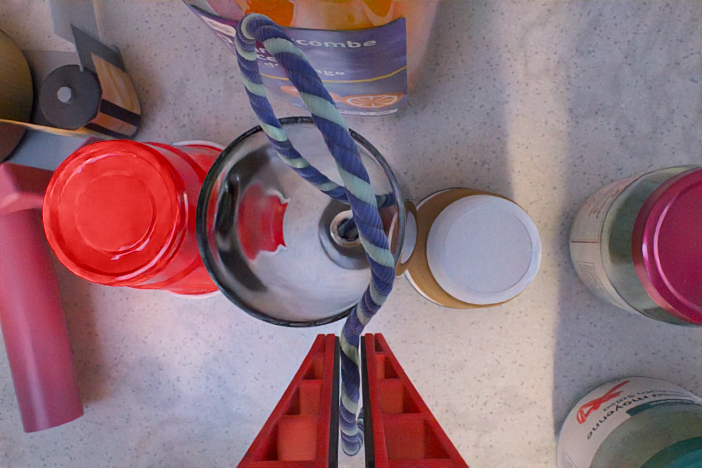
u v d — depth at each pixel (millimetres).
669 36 356
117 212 276
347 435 154
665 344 352
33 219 353
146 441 379
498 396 360
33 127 354
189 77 381
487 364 361
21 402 339
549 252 359
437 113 367
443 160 366
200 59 381
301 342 371
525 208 361
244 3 187
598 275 304
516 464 358
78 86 329
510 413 359
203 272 320
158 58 383
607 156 357
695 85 354
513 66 363
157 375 379
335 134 99
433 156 366
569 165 359
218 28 225
